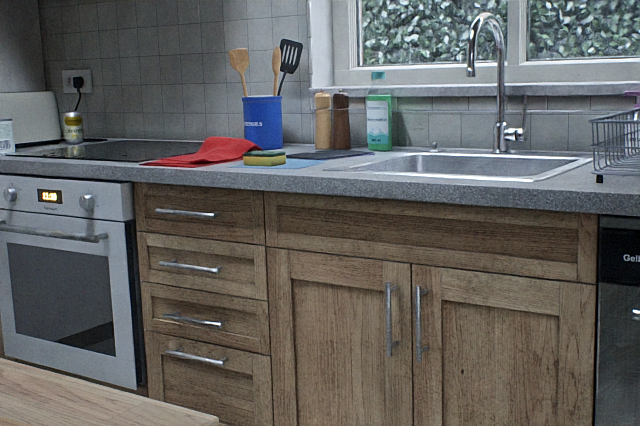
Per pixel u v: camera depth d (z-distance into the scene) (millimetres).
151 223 2237
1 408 610
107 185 2248
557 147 2163
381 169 2127
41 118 2926
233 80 2731
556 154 2118
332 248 1916
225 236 2095
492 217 1680
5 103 2819
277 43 2608
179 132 2904
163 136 2951
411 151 2307
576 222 1585
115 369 2356
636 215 1482
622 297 1548
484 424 1777
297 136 2623
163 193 2193
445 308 1784
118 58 3013
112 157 2381
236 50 2493
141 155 2411
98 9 3029
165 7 2845
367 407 1944
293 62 2522
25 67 3189
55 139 2980
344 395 1976
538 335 1675
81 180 2319
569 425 1661
